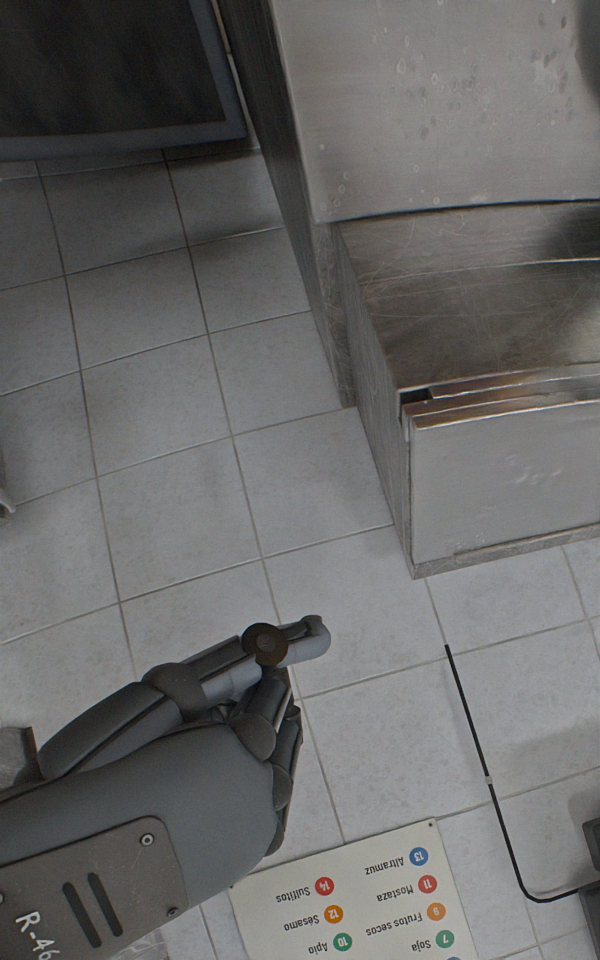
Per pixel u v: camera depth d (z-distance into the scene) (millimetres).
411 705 613
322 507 614
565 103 279
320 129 261
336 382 557
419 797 608
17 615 563
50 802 91
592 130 297
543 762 628
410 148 285
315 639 148
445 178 310
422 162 295
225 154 628
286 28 222
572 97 276
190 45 502
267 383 615
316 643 149
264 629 137
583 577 648
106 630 576
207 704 127
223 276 616
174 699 117
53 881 89
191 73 520
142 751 106
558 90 271
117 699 108
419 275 330
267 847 138
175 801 106
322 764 598
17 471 571
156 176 613
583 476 444
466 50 245
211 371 607
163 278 606
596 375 341
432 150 289
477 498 434
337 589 611
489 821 616
